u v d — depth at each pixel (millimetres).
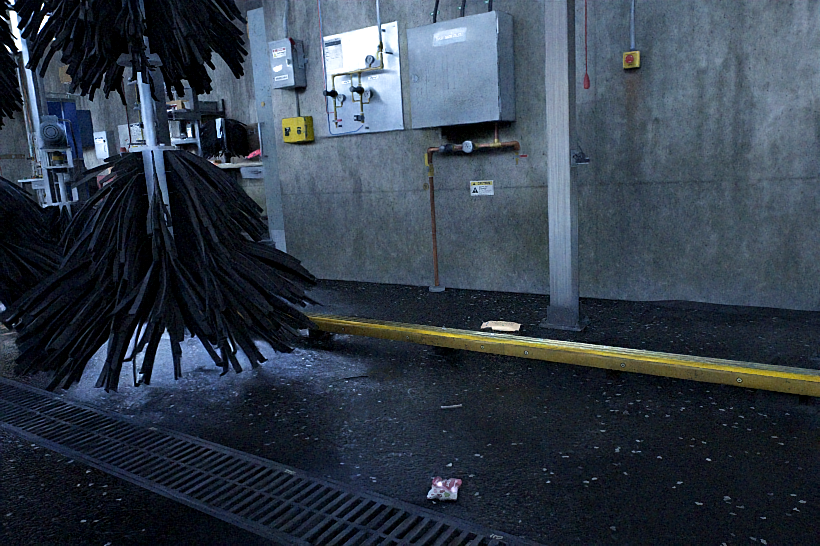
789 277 2807
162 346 2919
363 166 4040
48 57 2096
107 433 1968
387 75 3797
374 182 4013
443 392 2121
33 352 2068
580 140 3222
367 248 4144
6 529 1440
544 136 3326
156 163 2167
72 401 2264
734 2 2735
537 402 1986
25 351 2100
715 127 2865
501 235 3574
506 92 3277
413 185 3849
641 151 3064
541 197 3397
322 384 2273
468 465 1606
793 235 2769
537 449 1669
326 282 4285
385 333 2600
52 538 1392
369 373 2361
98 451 1841
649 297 3170
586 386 2095
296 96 4207
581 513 1362
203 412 2076
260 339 2935
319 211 4324
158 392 2297
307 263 4479
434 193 3775
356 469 1621
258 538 1343
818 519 1288
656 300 3153
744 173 2832
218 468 1675
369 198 4059
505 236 3561
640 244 3148
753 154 2799
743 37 2740
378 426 1879
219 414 2050
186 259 2179
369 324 2662
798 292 2798
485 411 1941
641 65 2994
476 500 1439
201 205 2106
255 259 2249
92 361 2746
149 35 2103
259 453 1748
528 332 2775
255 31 5109
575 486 1473
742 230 2879
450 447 1712
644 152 3057
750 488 1418
